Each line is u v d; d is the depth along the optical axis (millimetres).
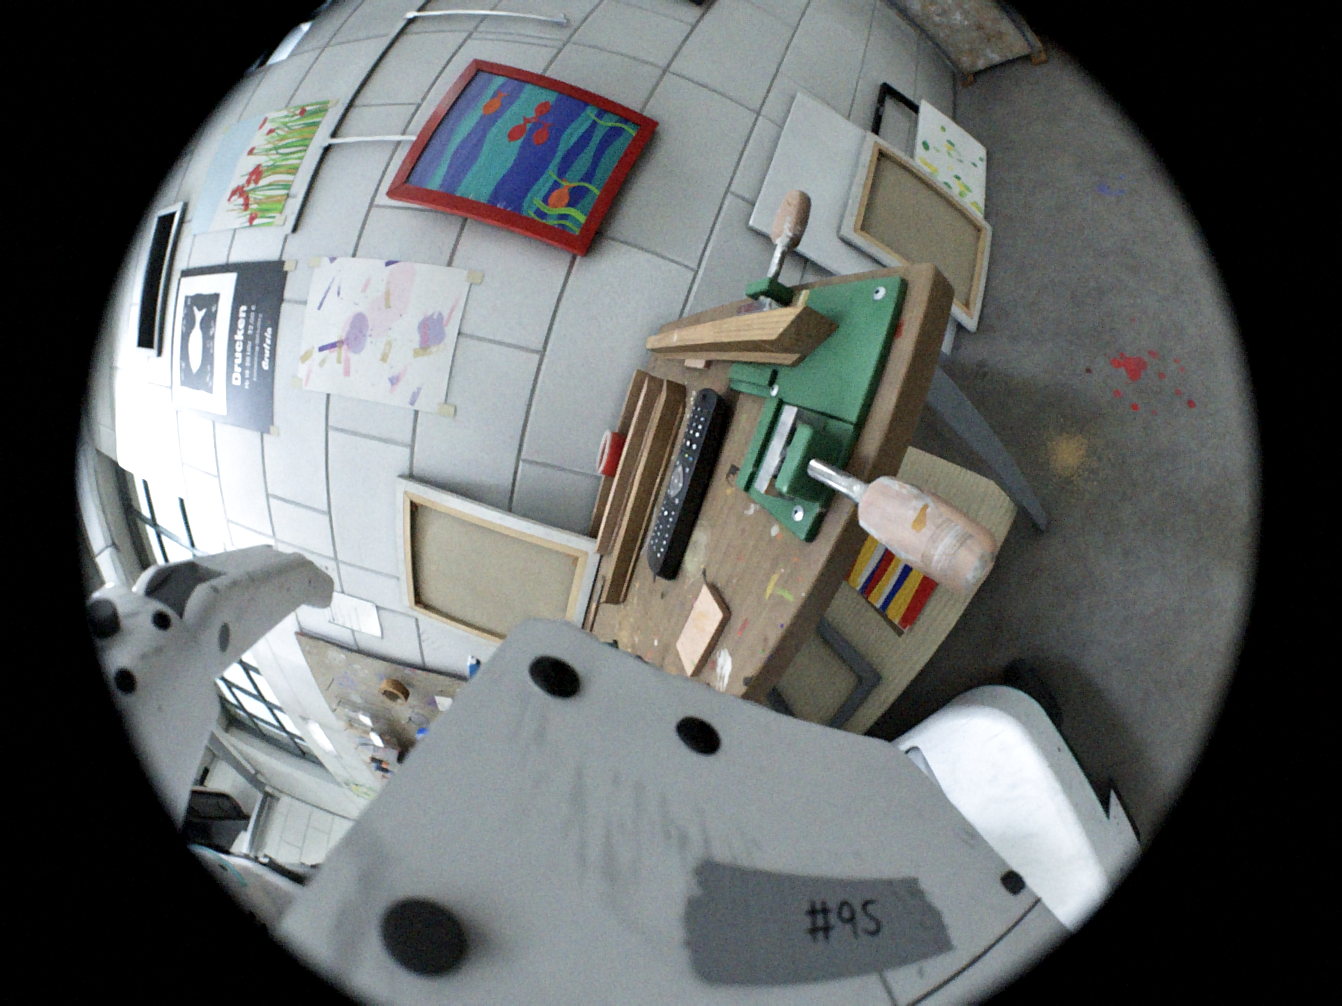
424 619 711
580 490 738
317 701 735
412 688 785
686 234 576
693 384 393
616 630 480
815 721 678
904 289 129
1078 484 374
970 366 660
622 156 450
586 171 449
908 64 368
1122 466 272
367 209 355
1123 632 216
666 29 308
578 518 762
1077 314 341
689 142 481
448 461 628
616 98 398
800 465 152
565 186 452
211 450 358
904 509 94
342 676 696
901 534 93
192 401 281
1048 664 357
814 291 192
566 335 603
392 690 702
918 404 142
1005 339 551
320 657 648
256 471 448
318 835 858
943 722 321
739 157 517
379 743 774
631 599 443
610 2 232
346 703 739
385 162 319
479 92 283
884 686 548
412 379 539
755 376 239
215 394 323
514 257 511
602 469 571
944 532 79
